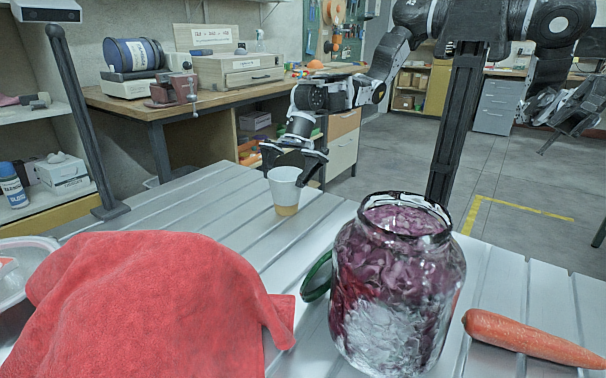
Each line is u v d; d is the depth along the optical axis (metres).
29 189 1.228
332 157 2.214
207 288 0.327
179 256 0.318
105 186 0.655
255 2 2.107
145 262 0.308
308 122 0.645
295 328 0.424
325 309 0.454
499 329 0.385
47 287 0.338
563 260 1.724
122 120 1.594
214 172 0.883
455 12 0.695
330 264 0.448
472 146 3.426
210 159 1.543
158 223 0.649
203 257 0.326
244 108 2.286
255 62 1.418
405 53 0.796
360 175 2.710
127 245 0.322
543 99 0.616
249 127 2.049
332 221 0.663
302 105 0.662
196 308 0.322
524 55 3.853
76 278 0.302
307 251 0.572
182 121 1.562
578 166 2.942
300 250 0.575
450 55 0.826
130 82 1.122
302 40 2.633
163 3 1.608
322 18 2.128
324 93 0.698
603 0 3.315
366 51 3.934
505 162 3.014
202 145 1.538
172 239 0.325
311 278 0.401
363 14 3.341
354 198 2.338
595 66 3.531
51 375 0.256
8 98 1.144
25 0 0.479
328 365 0.378
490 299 0.474
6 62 1.177
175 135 1.644
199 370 0.310
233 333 0.363
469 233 1.945
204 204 0.722
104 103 1.117
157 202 0.728
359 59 3.555
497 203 2.291
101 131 1.526
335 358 0.386
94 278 0.307
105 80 1.162
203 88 1.379
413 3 0.754
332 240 0.603
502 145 3.466
